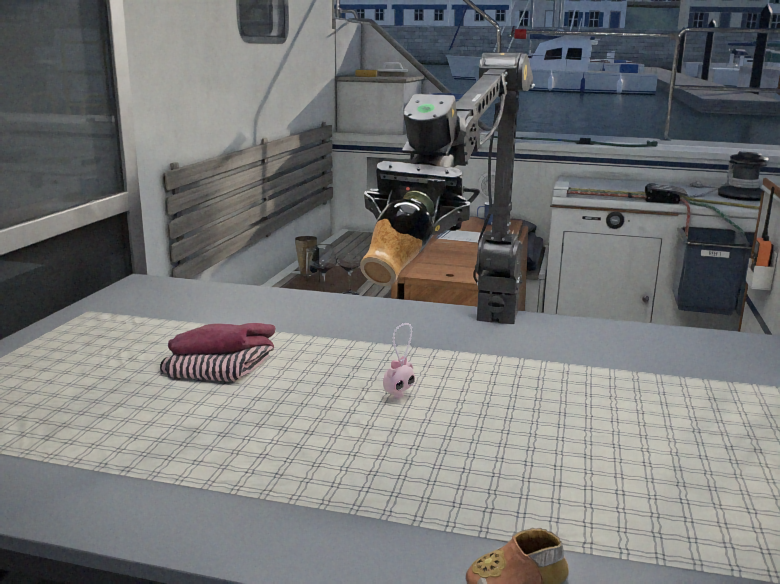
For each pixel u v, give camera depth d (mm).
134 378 1331
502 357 1447
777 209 2117
